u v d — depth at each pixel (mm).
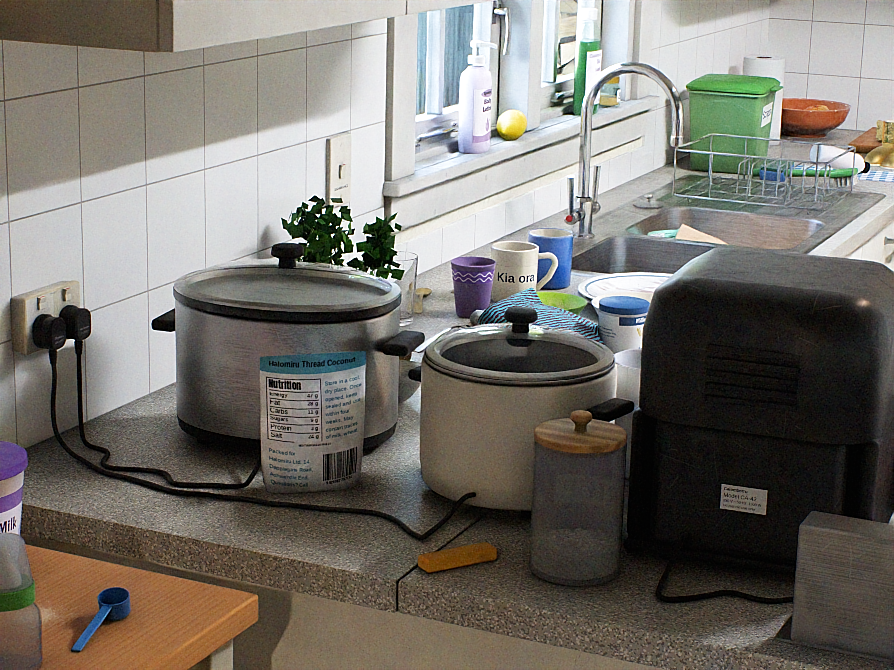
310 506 2195
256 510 2190
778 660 1824
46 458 2353
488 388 2135
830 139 5124
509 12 3727
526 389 2129
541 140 3778
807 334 1940
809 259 2127
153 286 2607
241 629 1949
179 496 2230
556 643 1926
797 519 1986
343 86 3042
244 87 2760
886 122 4731
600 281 3266
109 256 2500
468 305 3087
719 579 2018
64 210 2395
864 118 5282
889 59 5216
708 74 4644
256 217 2841
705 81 4504
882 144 4762
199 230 2698
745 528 2010
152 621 1898
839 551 1819
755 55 5019
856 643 1833
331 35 2982
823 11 5264
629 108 4242
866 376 1939
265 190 2856
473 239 3609
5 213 2286
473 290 3076
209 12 2047
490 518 2183
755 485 1994
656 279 3300
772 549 2004
